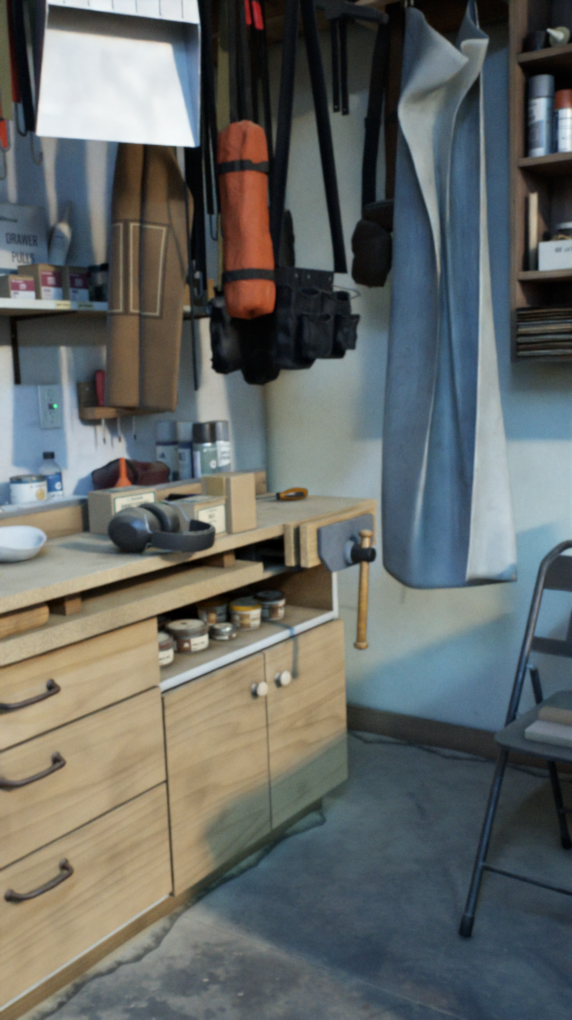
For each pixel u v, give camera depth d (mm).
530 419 2878
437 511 2652
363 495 3230
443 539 2665
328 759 2648
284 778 2481
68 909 1901
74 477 2711
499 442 2493
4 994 1783
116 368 2201
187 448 2759
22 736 1785
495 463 2489
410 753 3163
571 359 2534
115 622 1876
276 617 2595
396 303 2591
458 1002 1939
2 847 1761
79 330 2698
